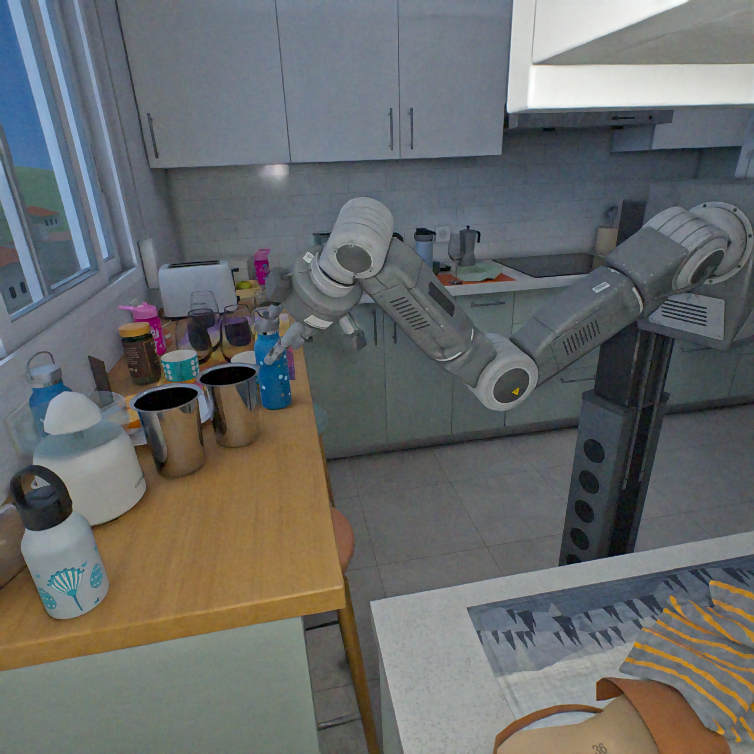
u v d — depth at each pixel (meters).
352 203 0.567
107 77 1.667
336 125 2.156
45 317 1.087
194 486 0.858
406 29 2.067
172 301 1.796
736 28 0.121
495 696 0.522
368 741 1.212
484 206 2.752
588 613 0.611
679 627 0.584
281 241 2.618
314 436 1.003
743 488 2.258
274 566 0.678
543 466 2.479
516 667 0.549
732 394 2.878
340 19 2.010
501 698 0.519
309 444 0.975
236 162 2.138
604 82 0.164
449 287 2.253
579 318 0.710
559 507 2.182
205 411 1.080
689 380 2.777
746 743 0.462
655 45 0.136
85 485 0.732
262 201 2.525
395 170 2.590
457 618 0.613
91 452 0.733
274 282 0.622
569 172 2.770
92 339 1.298
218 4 1.915
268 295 0.639
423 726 0.496
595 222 2.915
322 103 2.113
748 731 0.473
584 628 0.592
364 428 2.495
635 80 0.166
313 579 0.654
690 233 0.695
